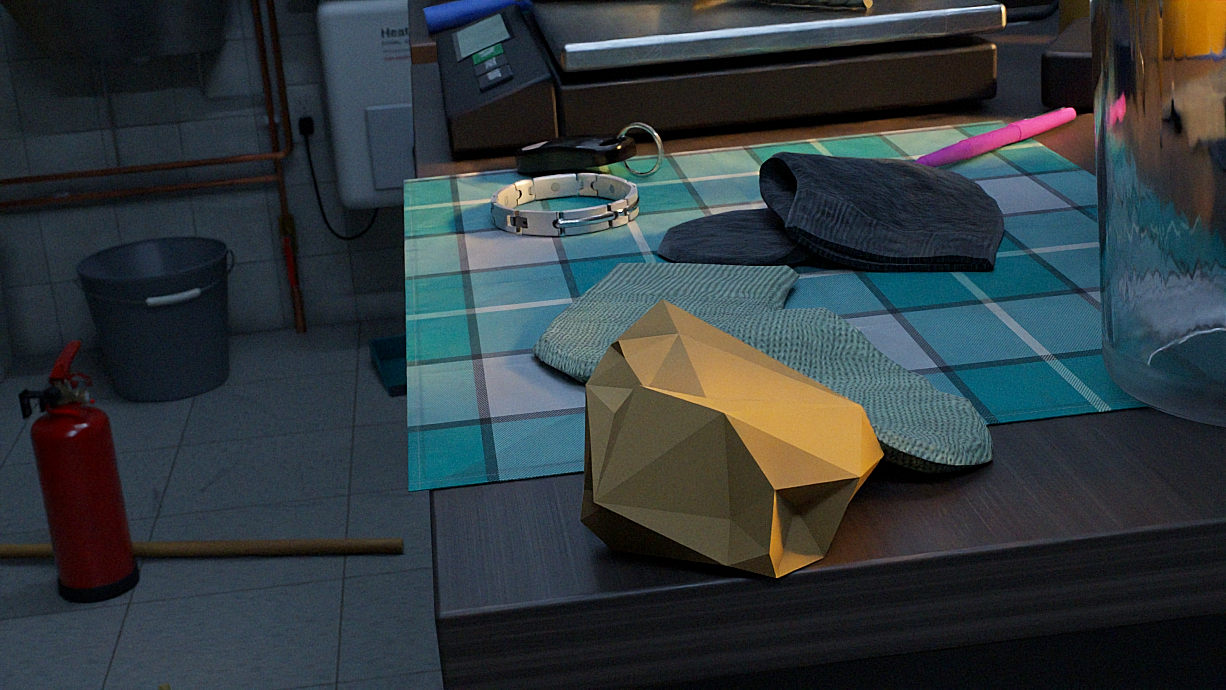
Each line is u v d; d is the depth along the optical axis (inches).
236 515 109.23
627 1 42.08
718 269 27.43
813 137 37.37
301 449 118.97
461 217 33.00
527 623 18.03
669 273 27.40
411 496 110.02
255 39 136.96
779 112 37.93
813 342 22.83
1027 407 21.93
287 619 95.39
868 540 18.77
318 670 89.77
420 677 88.31
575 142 35.02
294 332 143.69
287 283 143.46
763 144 36.94
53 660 92.92
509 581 18.48
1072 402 21.98
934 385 22.89
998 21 37.64
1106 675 20.94
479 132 37.28
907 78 38.04
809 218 28.13
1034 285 26.55
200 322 128.93
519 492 20.67
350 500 110.14
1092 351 23.66
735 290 26.33
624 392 18.59
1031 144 35.17
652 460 17.89
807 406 18.47
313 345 140.10
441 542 19.52
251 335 143.78
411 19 58.67
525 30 43.00
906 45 38.54
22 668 92.33
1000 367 23.34
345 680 88.58
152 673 90.77
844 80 37.88
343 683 88.31
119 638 94.74
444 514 20.24
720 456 17.93
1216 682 21.16
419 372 24.87
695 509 18.07
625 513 17.98
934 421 20.92
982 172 33.32
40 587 101.50
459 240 31.45
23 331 142.07
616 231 31.25
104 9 123.03
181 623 95.87
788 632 18.44
